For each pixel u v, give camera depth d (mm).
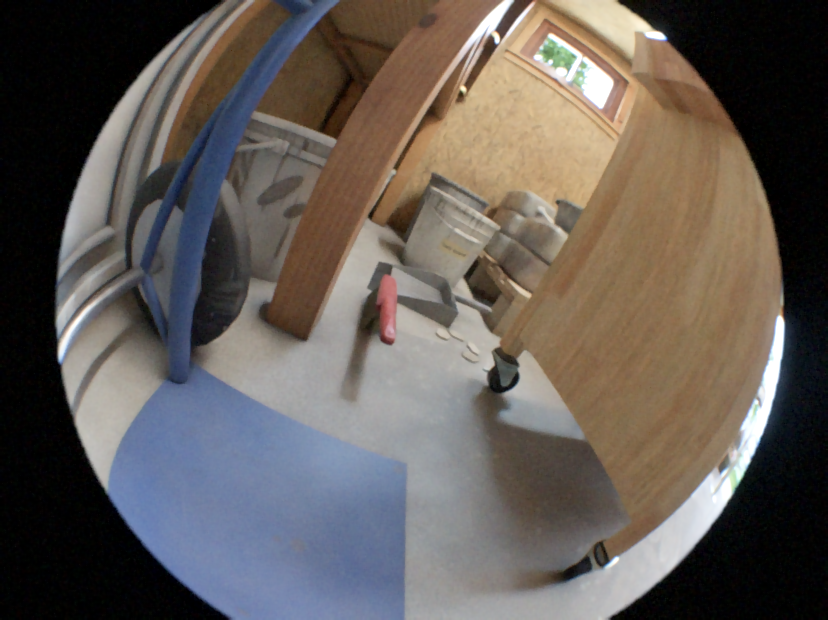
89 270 163
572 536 281
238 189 399
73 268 108
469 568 205
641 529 147
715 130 137
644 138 319
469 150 1377
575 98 1208
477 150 1376
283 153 358
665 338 236
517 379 543
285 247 461
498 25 451
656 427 205
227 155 149
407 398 415
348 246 367
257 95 134
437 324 704
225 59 348
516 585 191
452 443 375
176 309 182
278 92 696
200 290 217
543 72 1151
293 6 85
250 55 424
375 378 419
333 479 238
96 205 140
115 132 98
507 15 382
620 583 163
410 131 326
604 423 271
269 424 251
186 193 182
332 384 362
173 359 200
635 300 293
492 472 355
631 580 158
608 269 352
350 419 327
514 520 287
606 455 247
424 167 1413
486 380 584
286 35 109
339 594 132
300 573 136
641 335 269
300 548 159
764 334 85
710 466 110
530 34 1038
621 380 274
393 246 1166
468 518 269
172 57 100
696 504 425
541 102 1249
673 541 240
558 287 441
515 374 537
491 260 1129
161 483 122
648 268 285
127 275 151
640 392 243
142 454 126
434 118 1209
